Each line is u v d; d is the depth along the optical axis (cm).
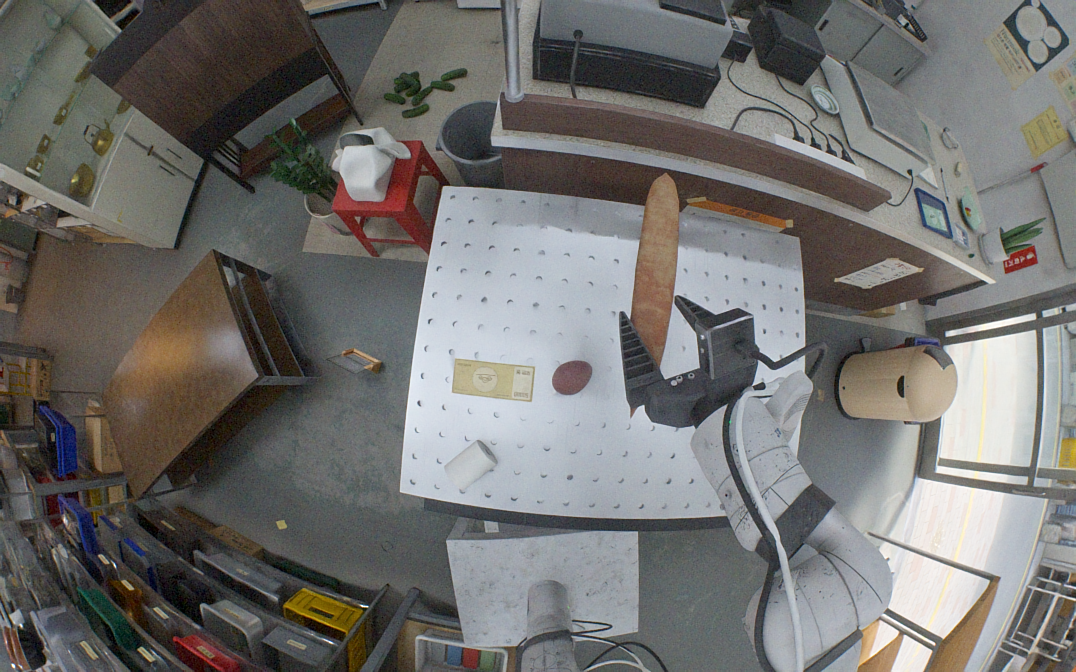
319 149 167.6
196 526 114.1
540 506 63.8
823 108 62.3
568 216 73.4
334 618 97.0
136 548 75.0
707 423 26.2
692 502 63.0
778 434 22.8
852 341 144.4
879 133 53.4
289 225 160.2
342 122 170.3
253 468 139.5
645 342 42.0
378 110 170.6
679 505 63.0
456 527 79.7
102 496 105.8
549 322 69.8
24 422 138.3
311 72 120.9
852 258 84.3
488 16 182.8
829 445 135.8
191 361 104.5
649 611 125.6
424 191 160.8
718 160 60.1
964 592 95.3
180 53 72.2
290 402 145.2
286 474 139.3
